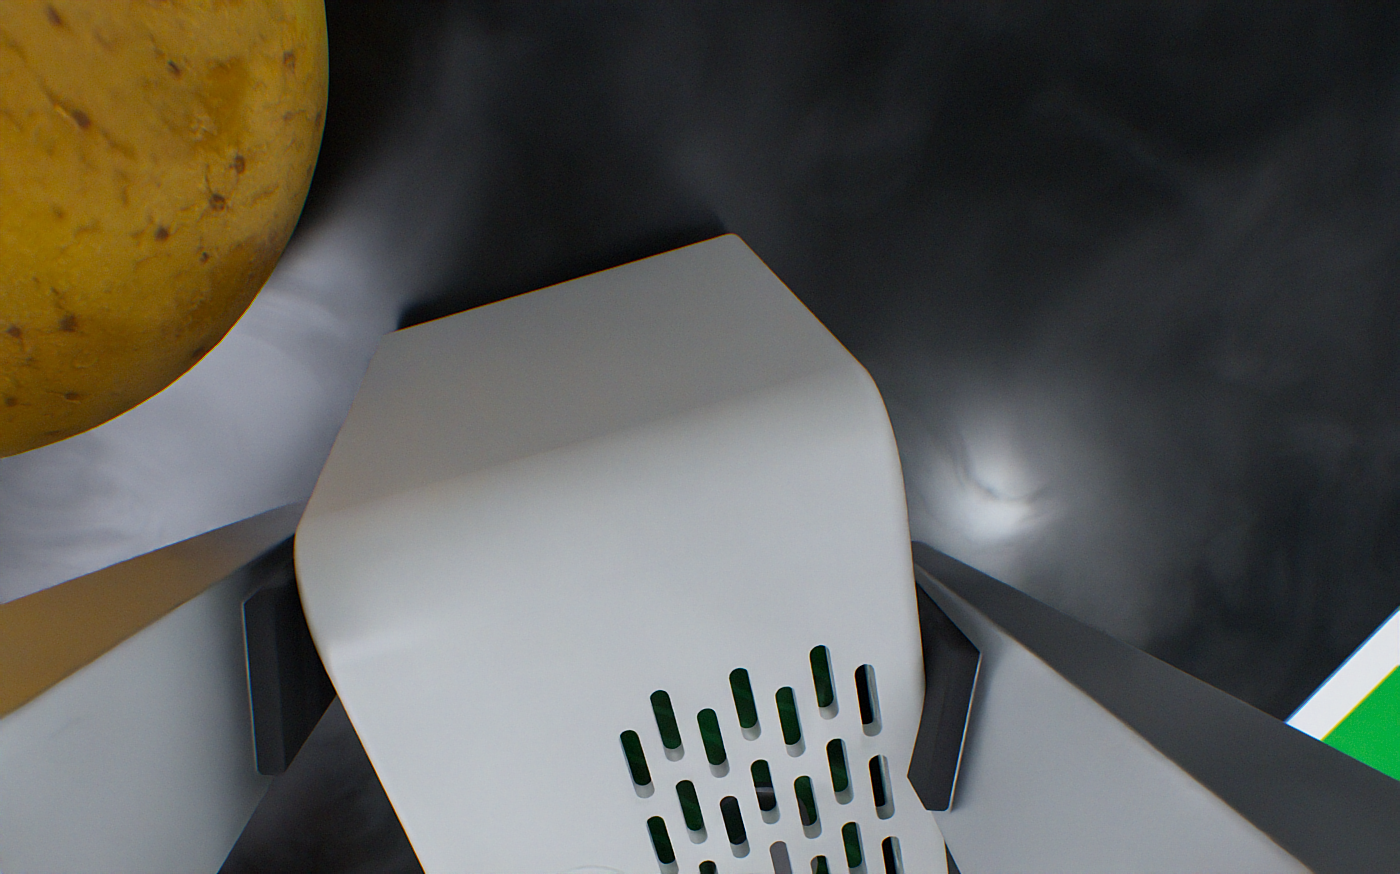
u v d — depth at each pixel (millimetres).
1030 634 74
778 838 90
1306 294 142
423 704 79
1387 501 160
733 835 93
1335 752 55
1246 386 148
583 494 75
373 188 122
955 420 145
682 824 88
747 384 79
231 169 84
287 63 85
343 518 77
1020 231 133
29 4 70
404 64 116
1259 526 160
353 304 129
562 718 81
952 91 124
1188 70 126
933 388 143
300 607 81
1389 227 139
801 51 120
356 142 119
